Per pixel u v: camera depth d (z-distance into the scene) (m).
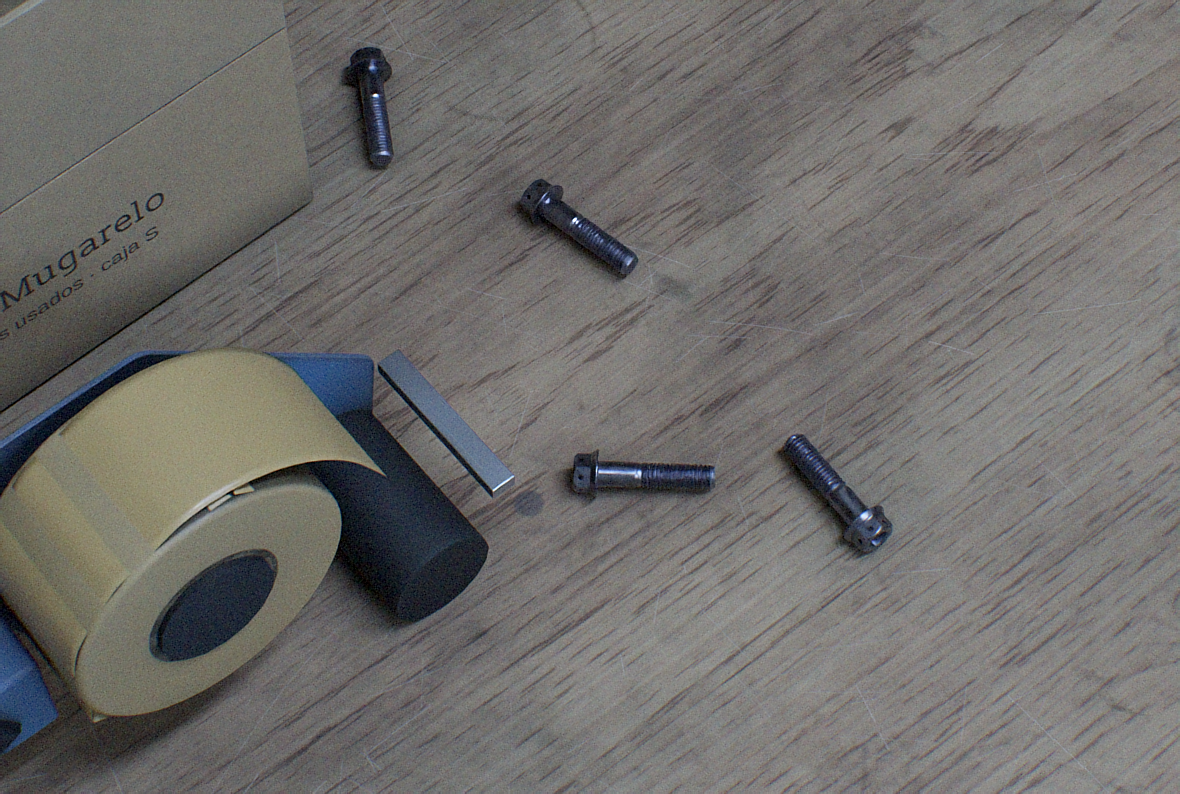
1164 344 0.920
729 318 0.928
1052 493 0.891
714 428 0.906
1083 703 0.852
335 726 0.852
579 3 0.999
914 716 0.851
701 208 0.951
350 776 0.843
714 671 0.860
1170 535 0.882
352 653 0.865
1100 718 0.849
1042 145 0.963
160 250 0.910
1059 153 0.961
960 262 0.938
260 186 0.925
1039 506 0.889
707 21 0.994
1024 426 0.904
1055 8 0.995
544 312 0.930
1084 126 0.967
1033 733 0.847
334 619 0.871
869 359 0.919
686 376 0.916
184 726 0.852
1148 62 0.982
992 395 0.911
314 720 0.853
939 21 0.992
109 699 0.777
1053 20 0.992
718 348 0.922
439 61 0.986
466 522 0.860
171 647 0.775
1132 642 0.863
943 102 0.974
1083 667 0.858
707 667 0.861
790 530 0.886
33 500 0.759
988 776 0.840
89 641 0.749
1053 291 0.932
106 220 0.879
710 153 0.963
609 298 0.933
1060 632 0.865
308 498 0.775
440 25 0.995
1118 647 0.862
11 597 0.774
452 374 0.918
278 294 0.936
